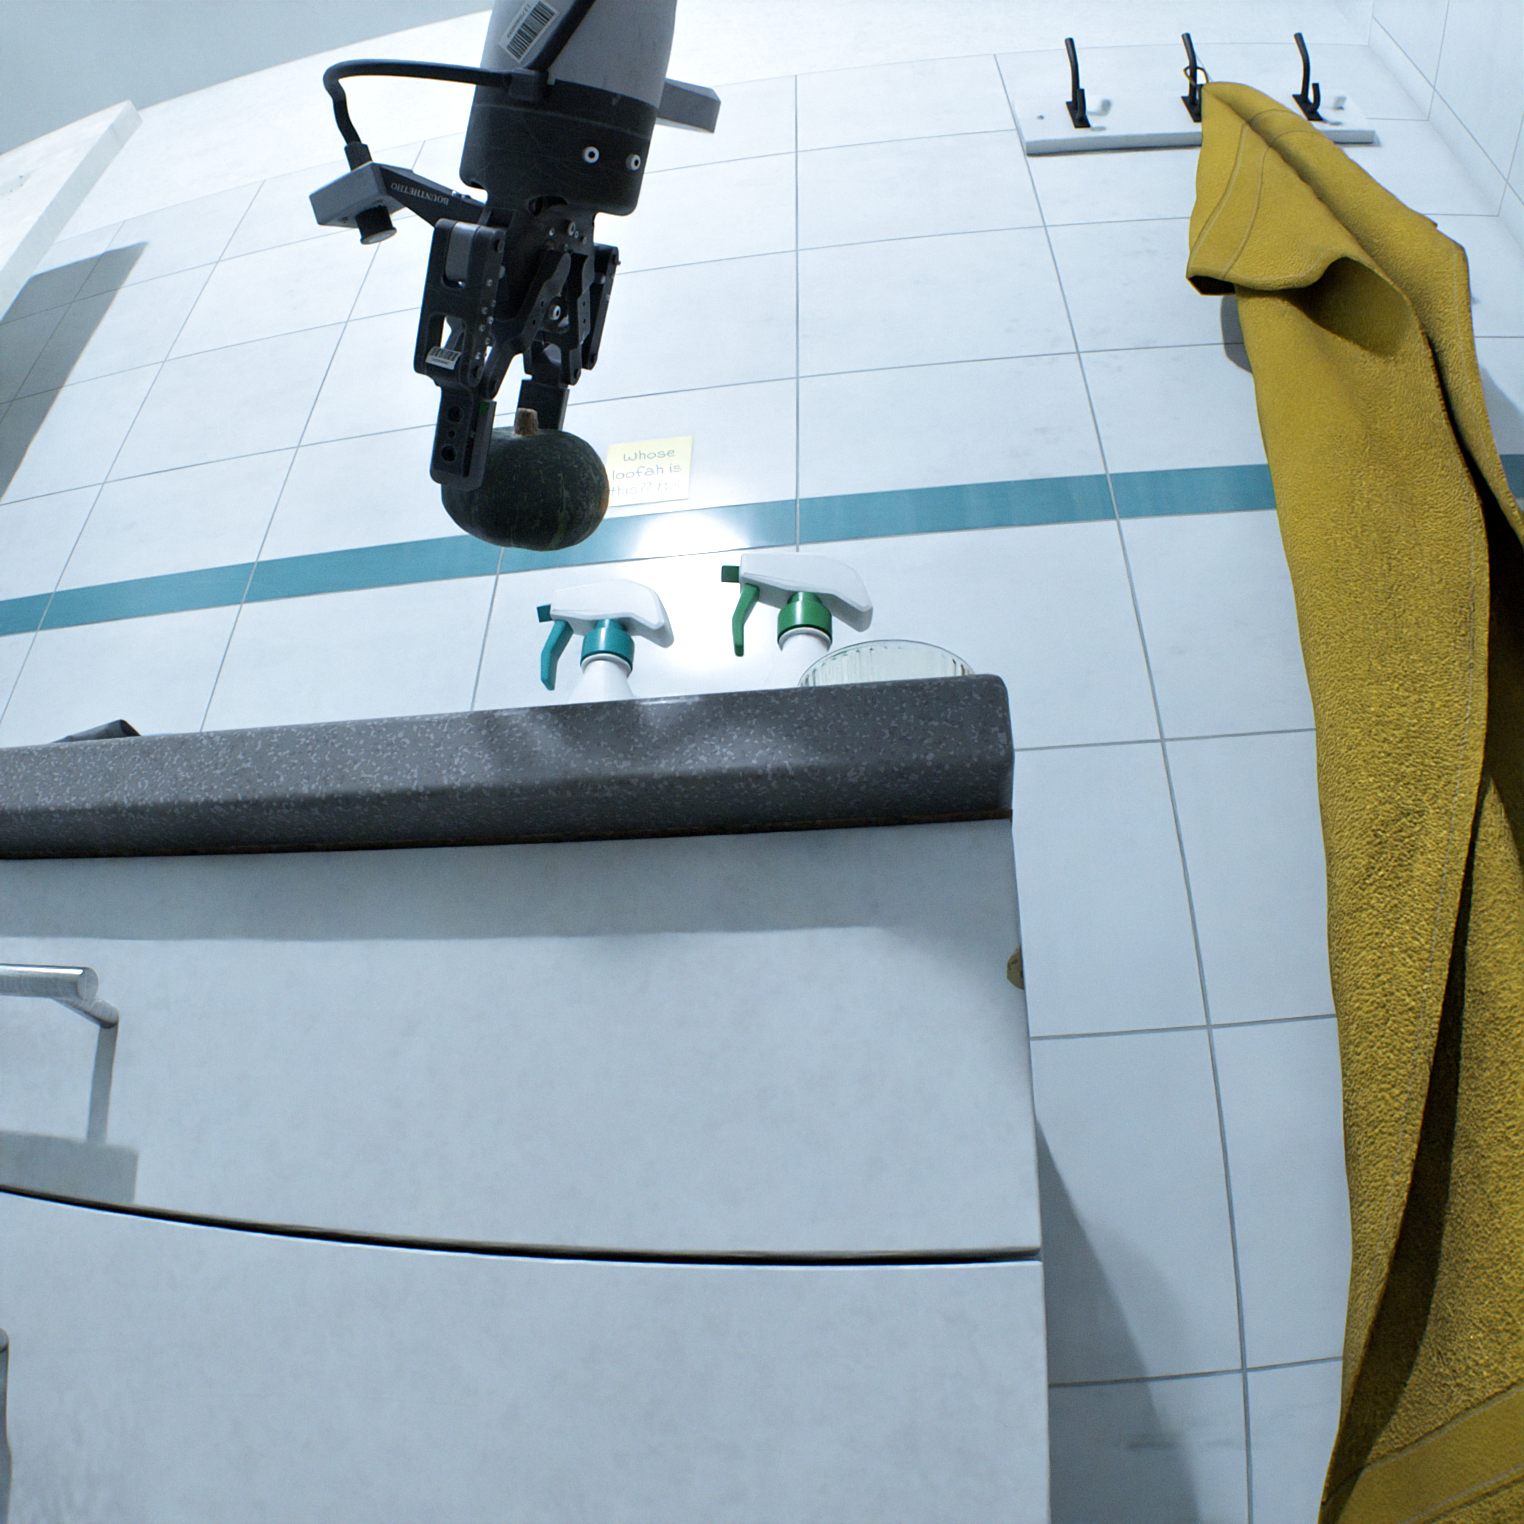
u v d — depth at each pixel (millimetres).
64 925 426
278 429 1116
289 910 411
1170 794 727
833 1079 343
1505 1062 509
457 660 899
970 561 860
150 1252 346
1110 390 933
